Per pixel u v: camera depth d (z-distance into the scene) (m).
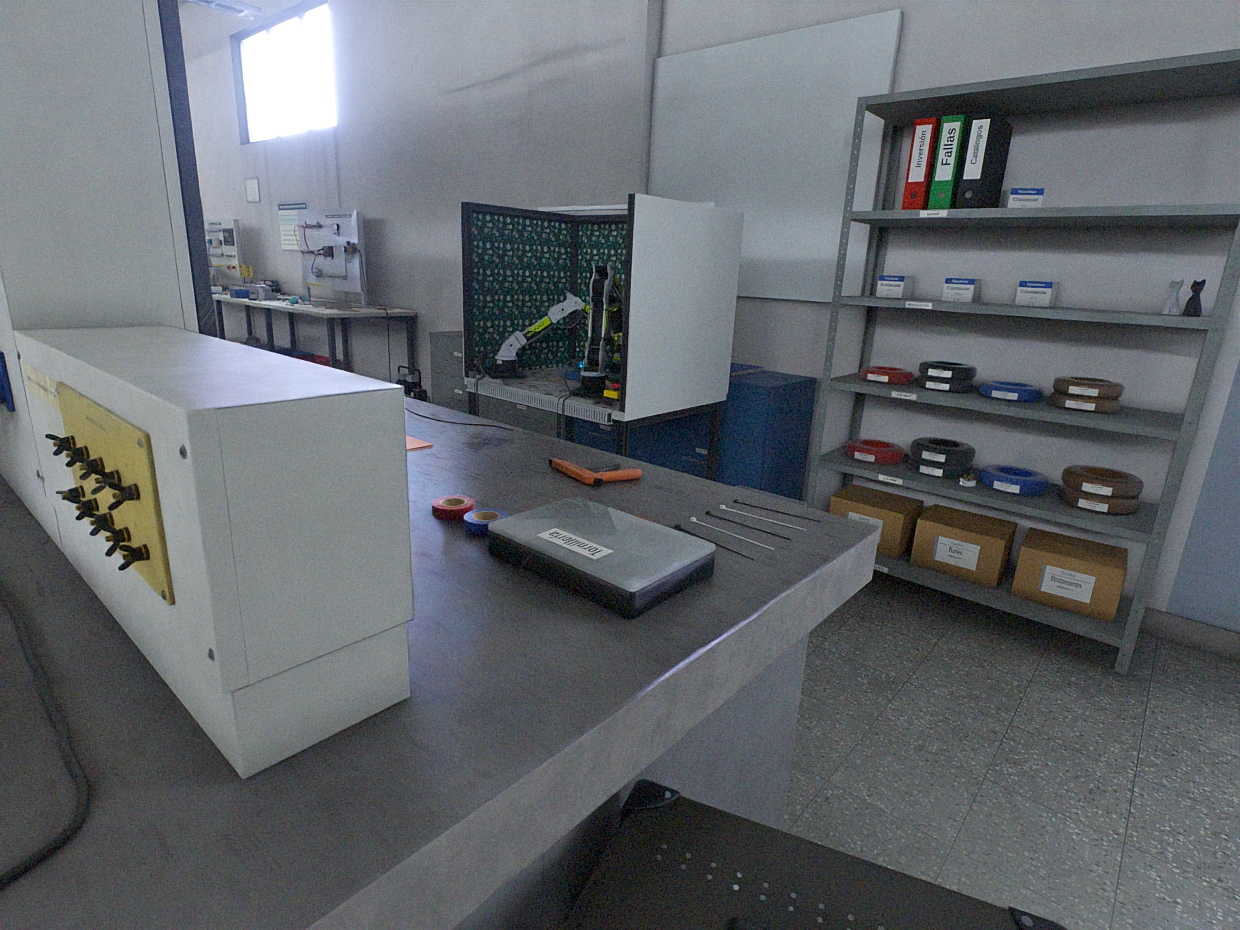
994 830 1.588
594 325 2.517
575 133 3.790
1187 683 2.224
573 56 3.702
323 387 0.532
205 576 0.469
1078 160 2.428
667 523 1.089
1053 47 2.417
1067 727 1.973
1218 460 2.321
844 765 1.778
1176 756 1.870
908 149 2.789
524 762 0.552
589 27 3.597
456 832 0.493
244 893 0.428
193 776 0.522
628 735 0.648
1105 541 2.580
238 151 6.931
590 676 0.672
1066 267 2.507
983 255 2.678
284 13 5.931
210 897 0.425
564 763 0.577
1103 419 2.190
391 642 0.598
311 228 5.643
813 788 1.693
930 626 2.517
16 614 0.724
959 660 2.299
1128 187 2.350
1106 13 2.306
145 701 0.606
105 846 0.458
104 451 0.583
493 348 2.835
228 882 0.435
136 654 0.675
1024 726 1.969
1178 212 1.964
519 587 0.851
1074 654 2.369
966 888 1.432
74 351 0.655
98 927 0.403
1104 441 2.525
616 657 0.707
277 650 0.516
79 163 0.817
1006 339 2.678
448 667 0.677
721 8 3.216
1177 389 2.360
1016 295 2.628
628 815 0.741
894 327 2.952
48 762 0.529
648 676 0.677
